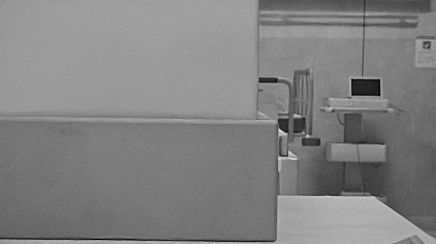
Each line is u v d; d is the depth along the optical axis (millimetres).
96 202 785
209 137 784
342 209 1001
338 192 8700
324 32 8663
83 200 785
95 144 784
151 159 784
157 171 784
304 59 8669
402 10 8659
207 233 786
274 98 6365
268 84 8674
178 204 785
